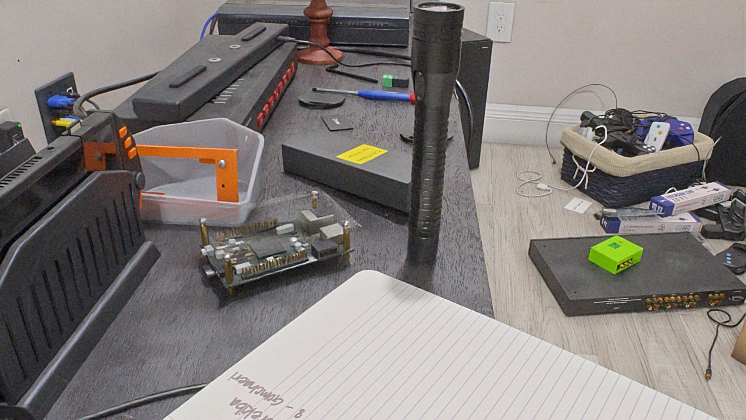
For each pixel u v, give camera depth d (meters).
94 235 0.402
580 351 1.257
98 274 0.409
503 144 2.193
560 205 1.802
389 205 0.543
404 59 0.970
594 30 1.985
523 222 1.712
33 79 1.079
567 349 1.261
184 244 0.498
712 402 1.140
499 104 2.148
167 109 0.586
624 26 1.965
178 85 0.618
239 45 0.766
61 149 0.375
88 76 1.239
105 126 0.423
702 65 1.986
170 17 1.561
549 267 1.433
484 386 0.354
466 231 0.524
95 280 0.407
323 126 0.728
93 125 0.410
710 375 1.189
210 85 0.645
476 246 0.504
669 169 1.797
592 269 1.429
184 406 0.337
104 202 0.412
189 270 0.467
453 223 0.535
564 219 1.731
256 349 0.378
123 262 0.445
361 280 0.444
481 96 1.874
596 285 1.374
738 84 1.873
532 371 0.365
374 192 0.549
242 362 0.368
